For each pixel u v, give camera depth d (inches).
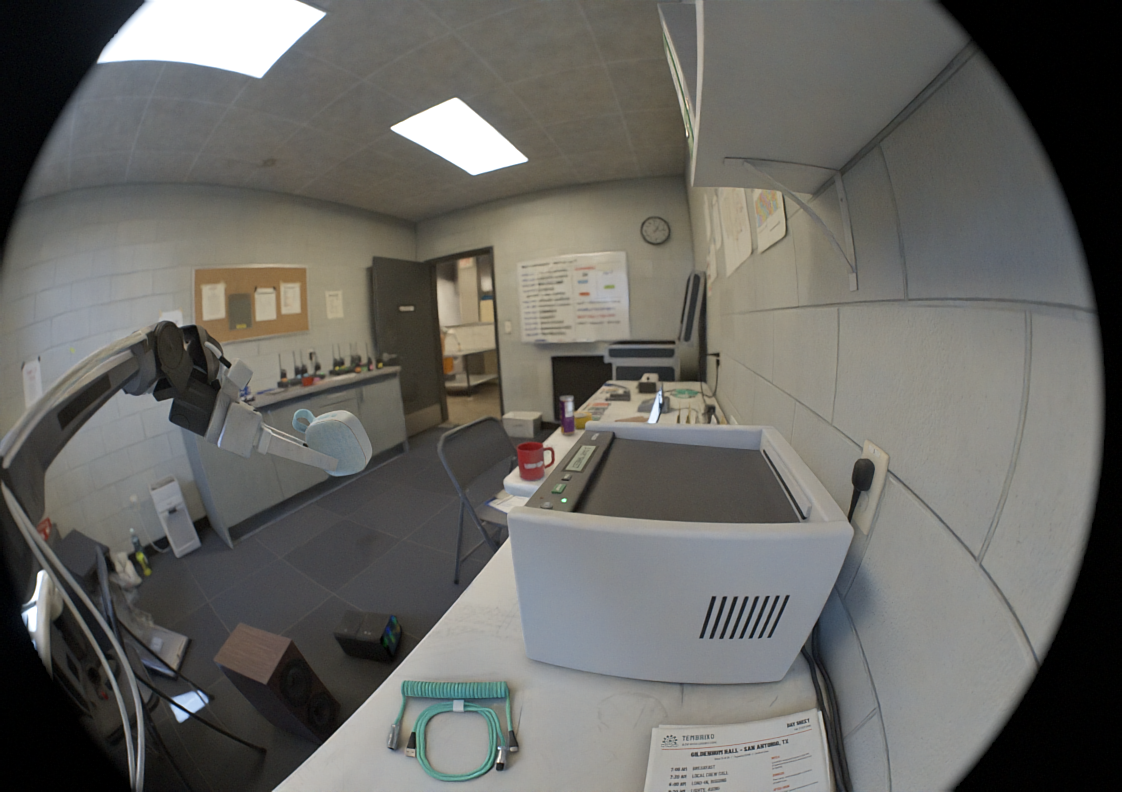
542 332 150.21
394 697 12.66
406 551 71.30
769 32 4.34
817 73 5.25
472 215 149.31
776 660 10.82
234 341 79.67
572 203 132.86
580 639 14.15
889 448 10.73
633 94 63.00
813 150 10.82
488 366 304.12
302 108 47.34
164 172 36.48
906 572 7.42
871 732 4.32
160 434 54.93
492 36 40.83
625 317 136.51
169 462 57.42
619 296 135.37
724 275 59.39
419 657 15.80
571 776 8.67
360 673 37.02
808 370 22.20
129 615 19.81
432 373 171.25
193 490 64.82
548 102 68.39
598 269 135.67
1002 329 2.99
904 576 7.47
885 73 3.01
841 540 9.06
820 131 8.90
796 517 13.08
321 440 15.05
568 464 19.77
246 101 34.25
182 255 55.89
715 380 79.87
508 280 150.79
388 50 38.64
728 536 10.76
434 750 9.80
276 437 12.29
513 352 157.77
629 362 103.83
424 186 116.71
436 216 155.82
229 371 10.17
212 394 10.17
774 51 5.17
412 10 28.87
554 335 148.67
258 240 82.33
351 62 38.52
